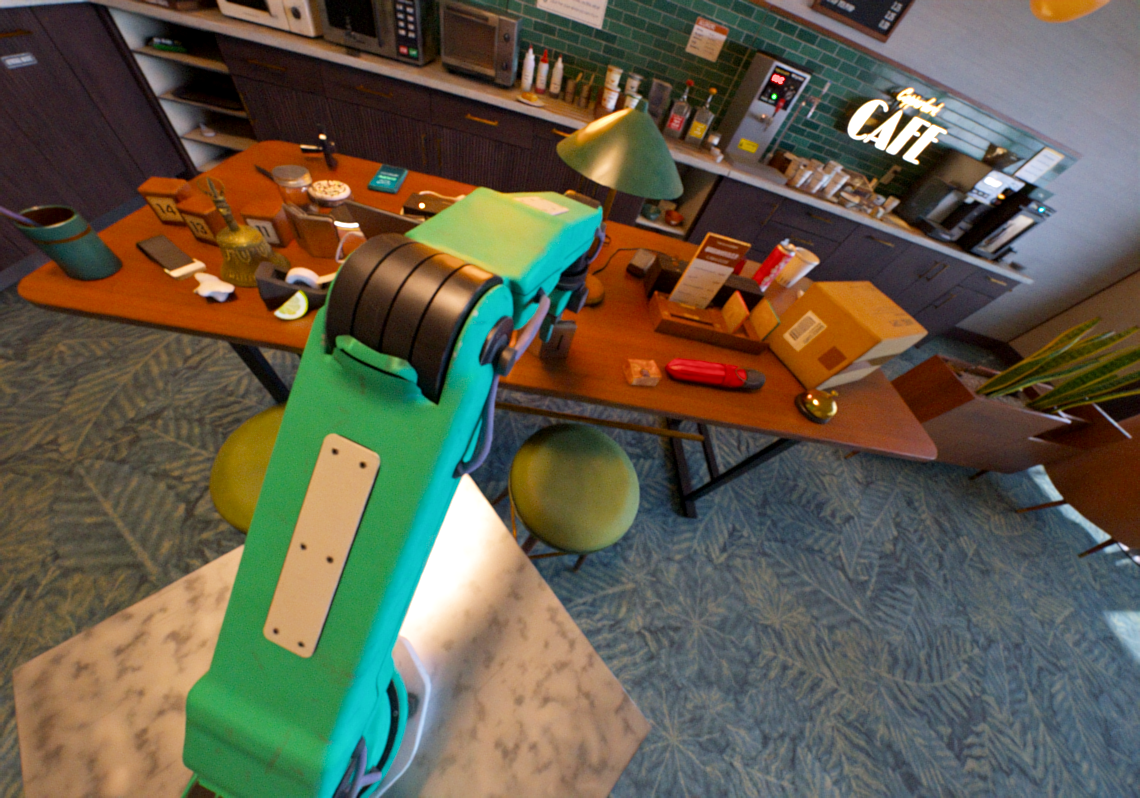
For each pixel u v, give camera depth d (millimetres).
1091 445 1731
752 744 1076
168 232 631
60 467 1076
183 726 348
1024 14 1661
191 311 539
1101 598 1823
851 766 1095
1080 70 1811
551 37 1888
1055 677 1459
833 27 1778
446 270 135
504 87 1813
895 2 1669
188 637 391
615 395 646
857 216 2053
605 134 520
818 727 1144
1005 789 1146
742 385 722
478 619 474
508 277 164
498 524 559
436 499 156
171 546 1032
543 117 1743
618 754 420
